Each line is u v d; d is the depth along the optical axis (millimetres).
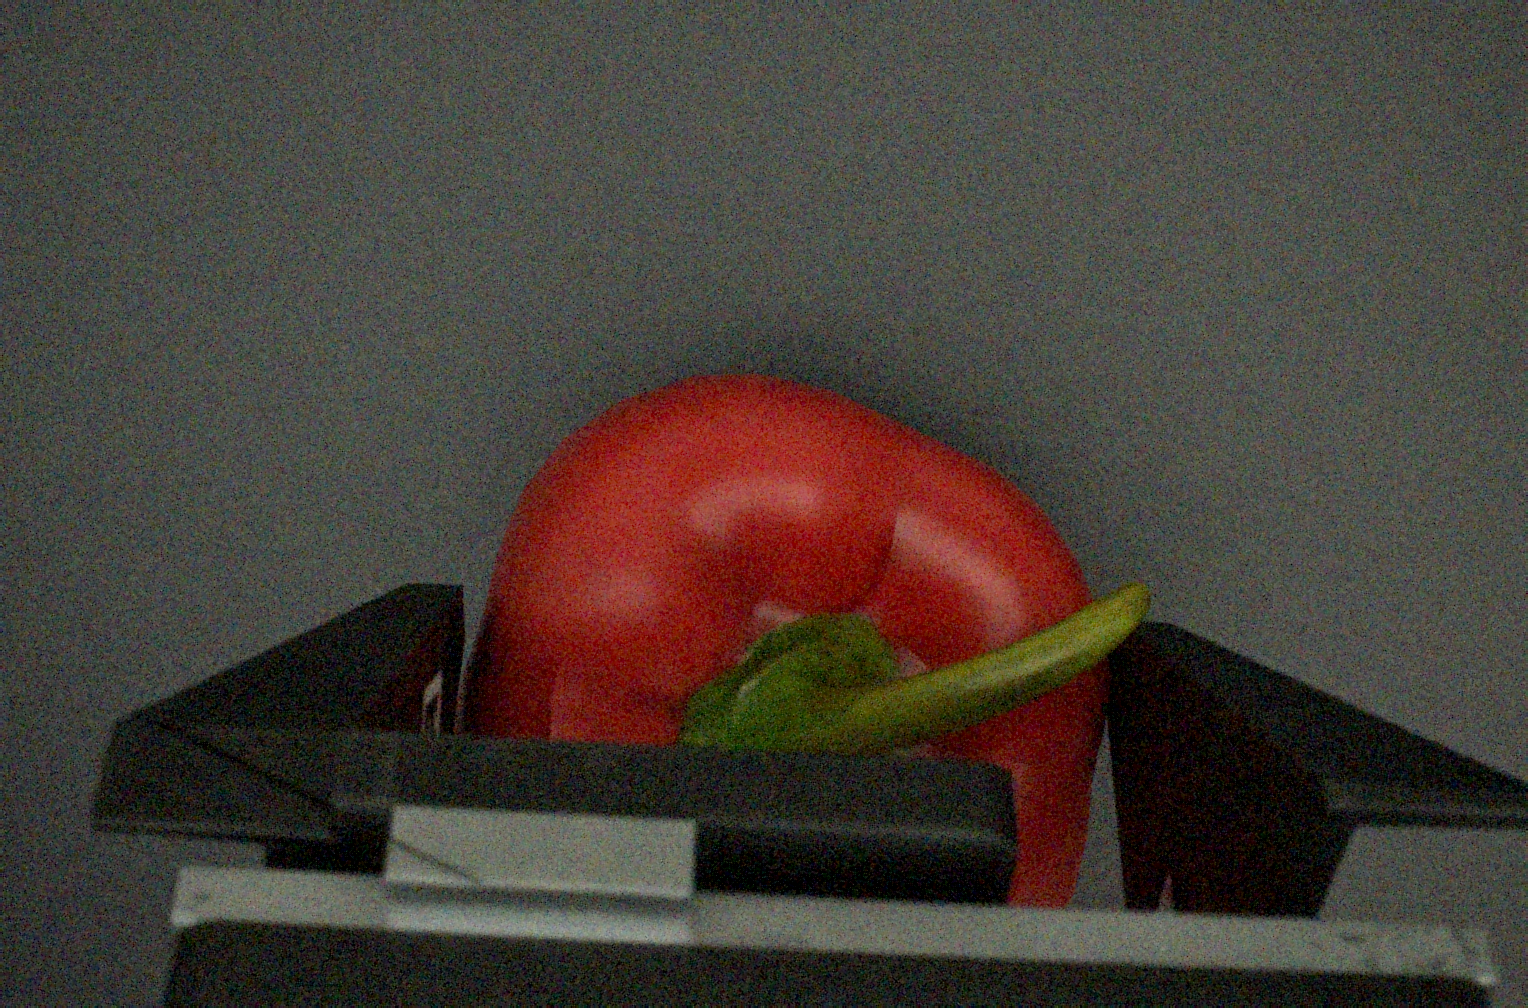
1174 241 329
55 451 341
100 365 340
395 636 241
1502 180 325
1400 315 328
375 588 340
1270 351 329
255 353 338
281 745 188
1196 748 239
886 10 328
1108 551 333
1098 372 331
